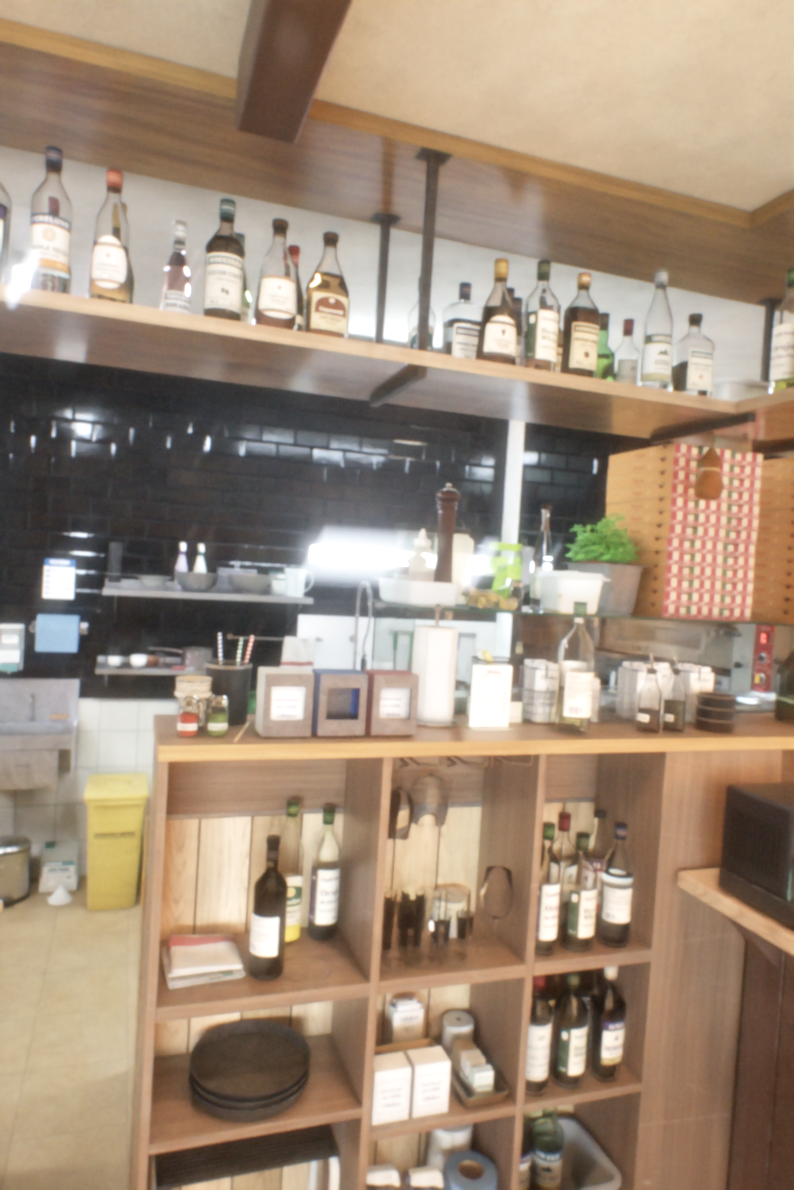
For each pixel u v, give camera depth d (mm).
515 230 2048
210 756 1542
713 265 2193
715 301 2585
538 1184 2032
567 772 2144
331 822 1869
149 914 1600
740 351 3104
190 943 1746
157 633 4375
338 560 4604
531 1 1295
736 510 2386
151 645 4370
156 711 4394
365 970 1716
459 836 2051
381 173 1797
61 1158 2296
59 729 4116
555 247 2138
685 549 2336
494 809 1992
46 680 4190
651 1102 1941
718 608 2384
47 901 3973
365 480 4719
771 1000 1910
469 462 4931
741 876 1738
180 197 2073
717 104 1539
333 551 4583
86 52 1452
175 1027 1837
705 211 1911
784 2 1264
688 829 1935
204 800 1830
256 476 4511
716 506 2362
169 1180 1640
